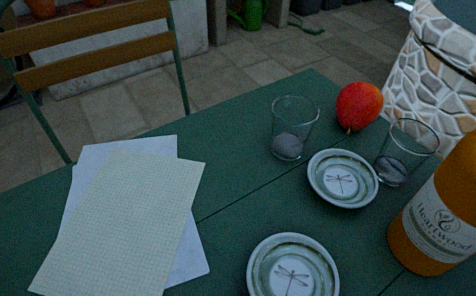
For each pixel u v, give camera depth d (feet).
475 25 2.959
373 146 1.385
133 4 1.829
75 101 5.369
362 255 1.002
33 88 1.793
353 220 1.101
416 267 0.921
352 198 1.135
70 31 1.721
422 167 1.299
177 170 1.243
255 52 6.808
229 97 5.549
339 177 1.212
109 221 1.062
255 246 1.021
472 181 0.644
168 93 5.592
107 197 1.135
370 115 1.329
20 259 0.945
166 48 2.161
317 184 1.173
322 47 7.127
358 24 8.267
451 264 0.842
